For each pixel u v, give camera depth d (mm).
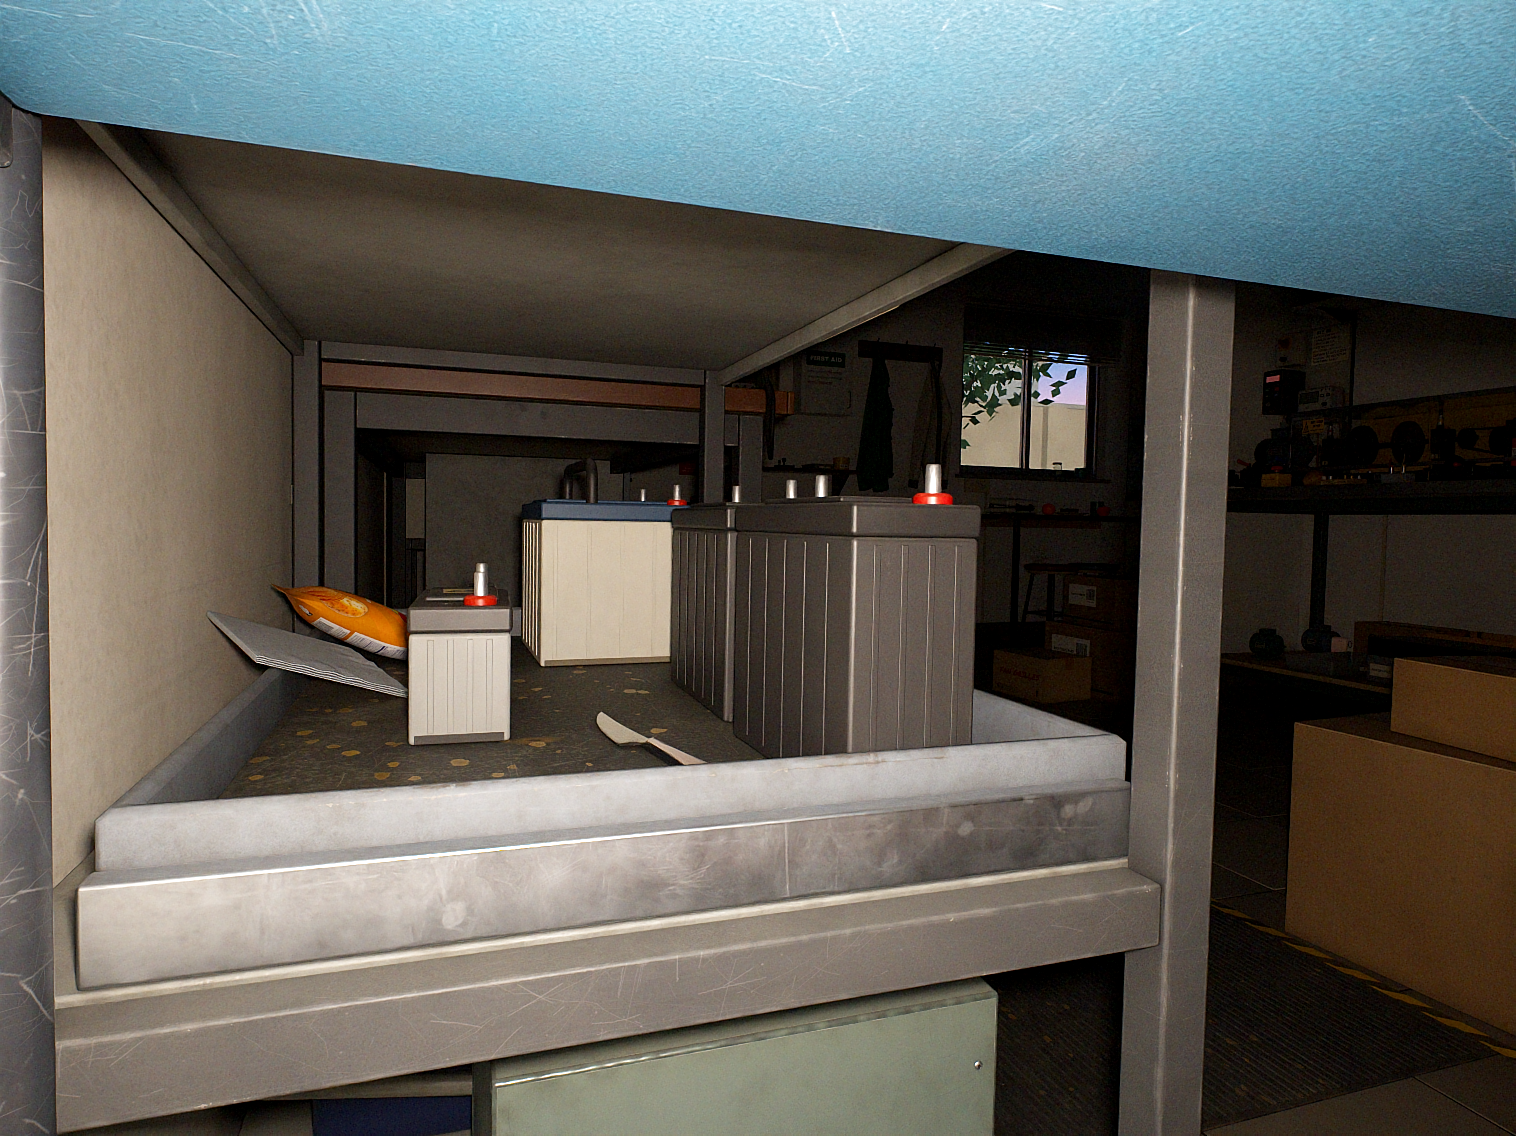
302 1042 326
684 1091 489
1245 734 3009
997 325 5533
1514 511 3145
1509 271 284
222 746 494
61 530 464
